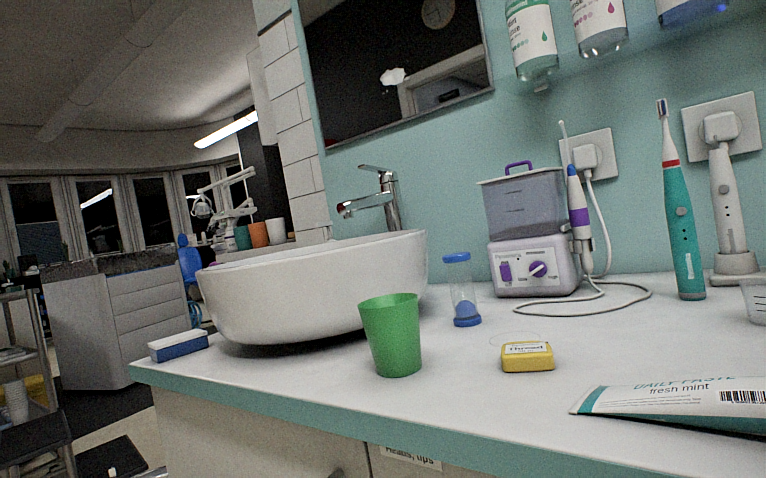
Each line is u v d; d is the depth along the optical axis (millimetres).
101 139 6596
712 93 615
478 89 823
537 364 386
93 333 3044
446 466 358
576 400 323
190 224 7640
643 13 654
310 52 1094
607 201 720
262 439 537
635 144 683
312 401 421
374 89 981
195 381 573
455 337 536
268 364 568
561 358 409
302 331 555
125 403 2755
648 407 273
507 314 599
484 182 688
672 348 385
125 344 3090
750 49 584
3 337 2446
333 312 552
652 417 272
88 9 3570
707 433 255
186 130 7294
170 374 621
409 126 950
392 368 435
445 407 351
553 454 269
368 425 372
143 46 3399
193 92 5797
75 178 6599
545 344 406
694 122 625
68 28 3789
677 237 509
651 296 558
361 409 379
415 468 380
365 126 1012
